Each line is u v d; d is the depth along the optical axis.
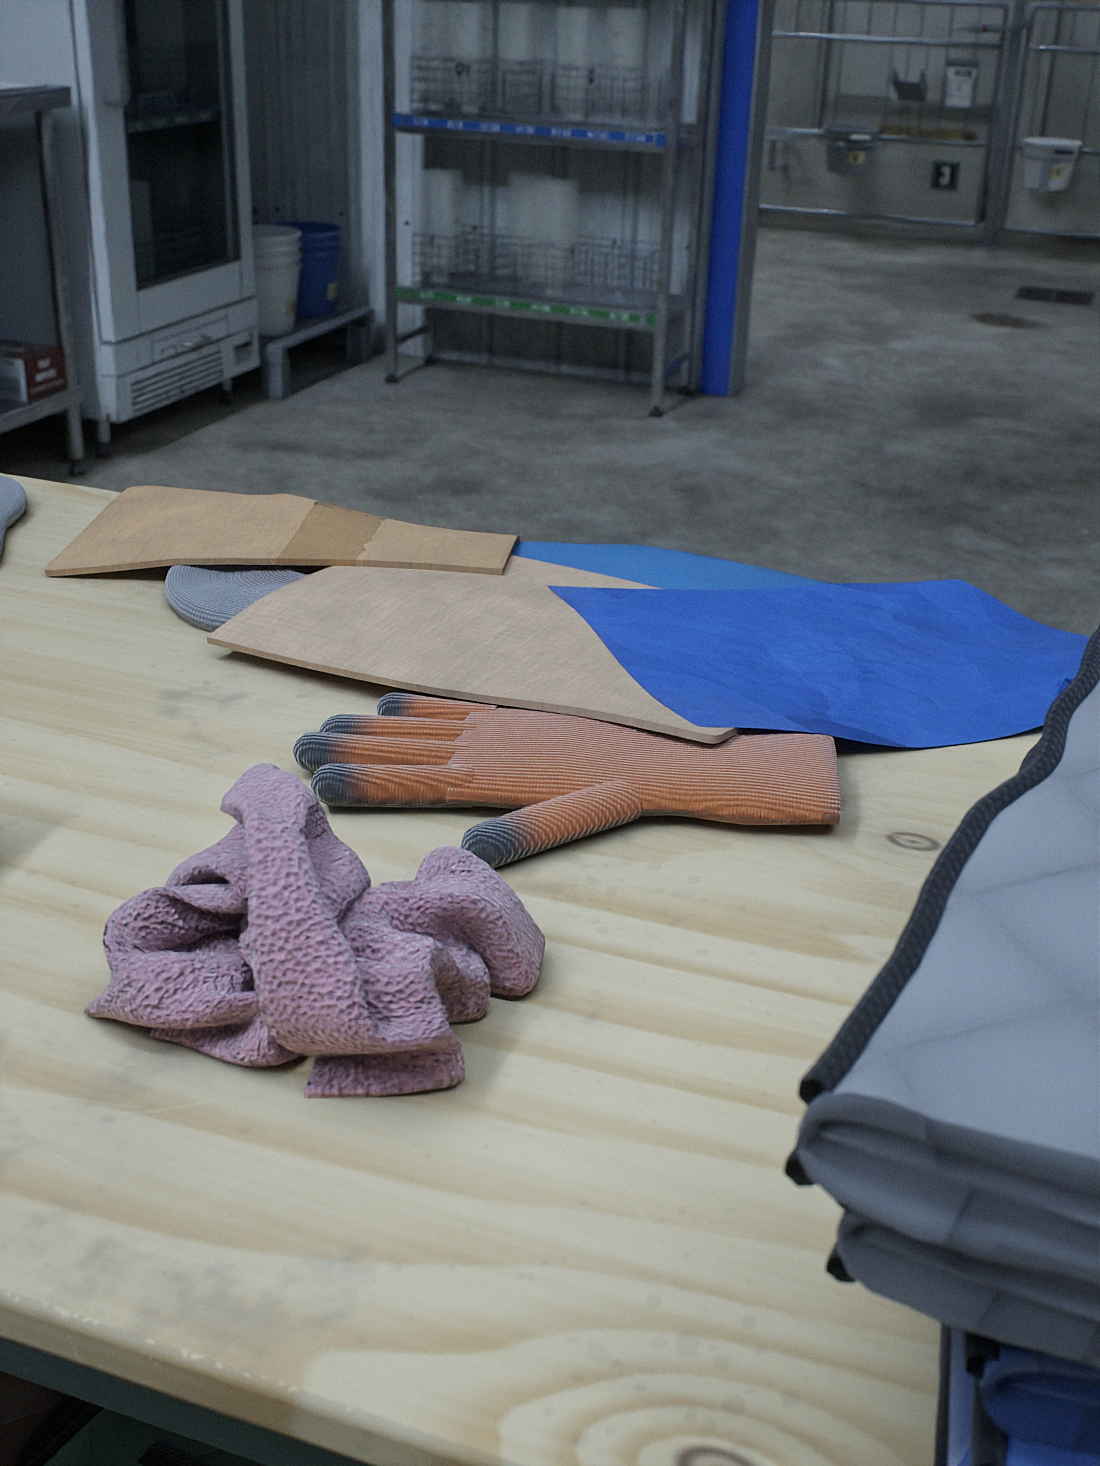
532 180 5.005
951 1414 0.424
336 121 5.152
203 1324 0.473
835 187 7.854
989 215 7.654
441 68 4.652
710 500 4.089
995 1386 0.404
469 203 5.105
